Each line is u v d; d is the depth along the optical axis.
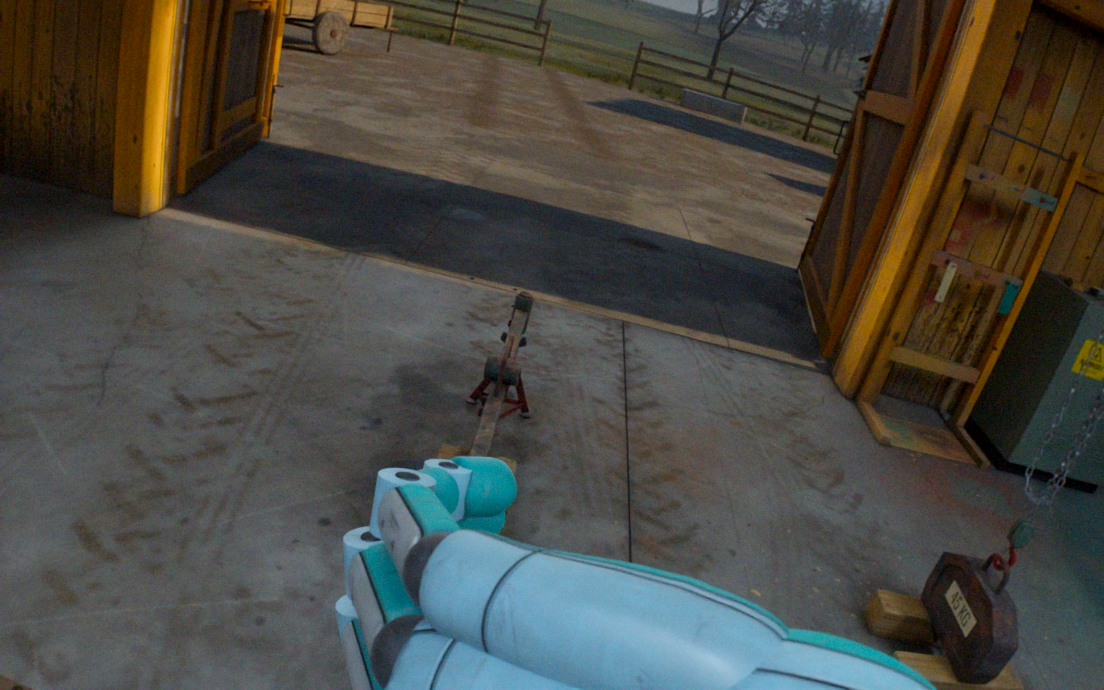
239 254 3.315
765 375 3.535
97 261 2.897
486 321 3.306
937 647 1.993
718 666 0.119
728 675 0.117
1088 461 3.090
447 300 3.412
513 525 2.092
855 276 3.693
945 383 3.653
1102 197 3.159
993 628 1.661
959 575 1.880
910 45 3.945
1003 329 3.232
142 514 1.732
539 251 4.383
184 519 1.763
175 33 3.228
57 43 3.231
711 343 3.731
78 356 2.253
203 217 3.627
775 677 0.115
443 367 2.829
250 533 1.789
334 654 1.533
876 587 2.205
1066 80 2.950
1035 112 3.034
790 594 2.089
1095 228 3.228
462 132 7.278
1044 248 3.048
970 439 3.347
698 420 2.946
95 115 3.389
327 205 4.236
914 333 3.553
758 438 2.930
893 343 3.311
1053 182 3.161
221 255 3.257
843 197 4.806
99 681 1.284
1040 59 2.929
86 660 1.315
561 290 3.881
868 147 4.428
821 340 4.037
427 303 3.327
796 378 3.600
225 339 2.605
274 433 2.188
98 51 3.247
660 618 0.126
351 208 4.287
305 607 1.629
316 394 2.440
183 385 2.280
